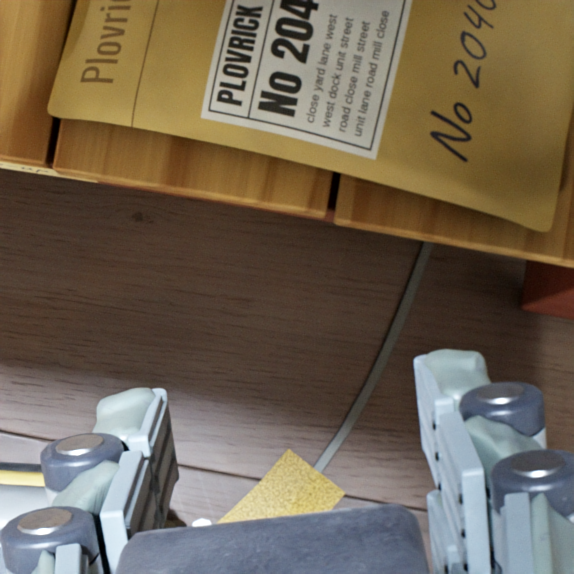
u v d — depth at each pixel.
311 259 0.947
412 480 0.930
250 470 0.950
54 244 0.979
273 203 0.666
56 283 0.978
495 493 0.205
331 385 0.942
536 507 0.194
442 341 0.929
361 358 0.939
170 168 0.675
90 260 0.974
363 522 0.143
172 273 0.964
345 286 0.942
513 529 0.189
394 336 0.933
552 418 0.913
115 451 0.249
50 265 0.979
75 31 0.680
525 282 0.907
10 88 0.691
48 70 0.687
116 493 0.231
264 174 0.667
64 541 0.215
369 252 0.939
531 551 0.181
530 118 0.629
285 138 0.647
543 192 0.629
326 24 0.624
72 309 0.976
